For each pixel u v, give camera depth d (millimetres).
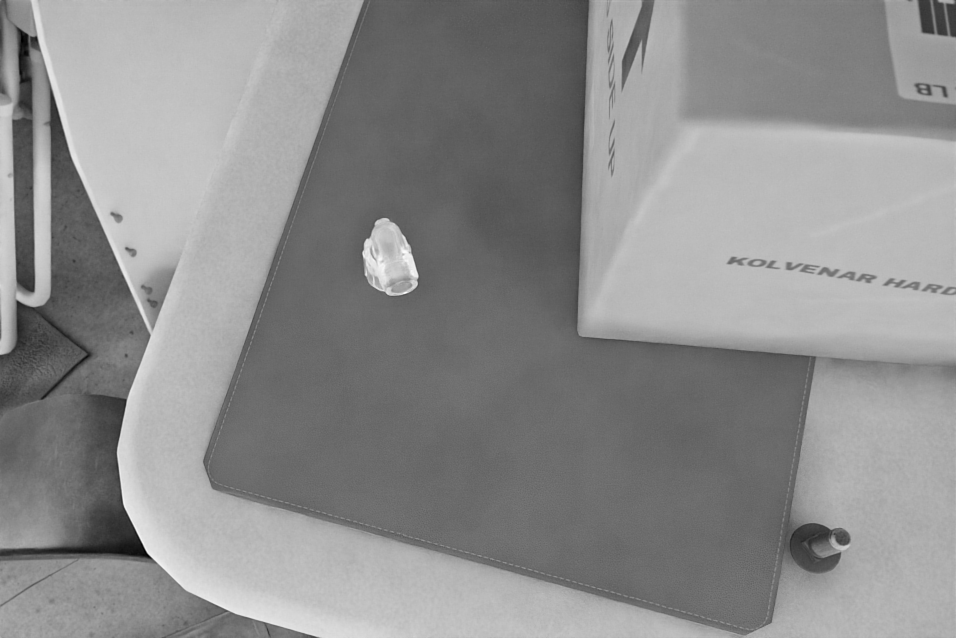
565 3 685
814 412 607
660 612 564
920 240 448
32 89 1162
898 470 597
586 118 641
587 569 570
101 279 1509
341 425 594
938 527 588
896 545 584
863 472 596
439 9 682
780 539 577
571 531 577
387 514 578
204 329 615
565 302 619
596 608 571
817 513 589
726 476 588
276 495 581
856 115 384
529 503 581
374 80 664
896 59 397
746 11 403
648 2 461
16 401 1445
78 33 1015
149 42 1105
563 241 631
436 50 672
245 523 582
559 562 571
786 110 385
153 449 593
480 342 610
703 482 586
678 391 603
